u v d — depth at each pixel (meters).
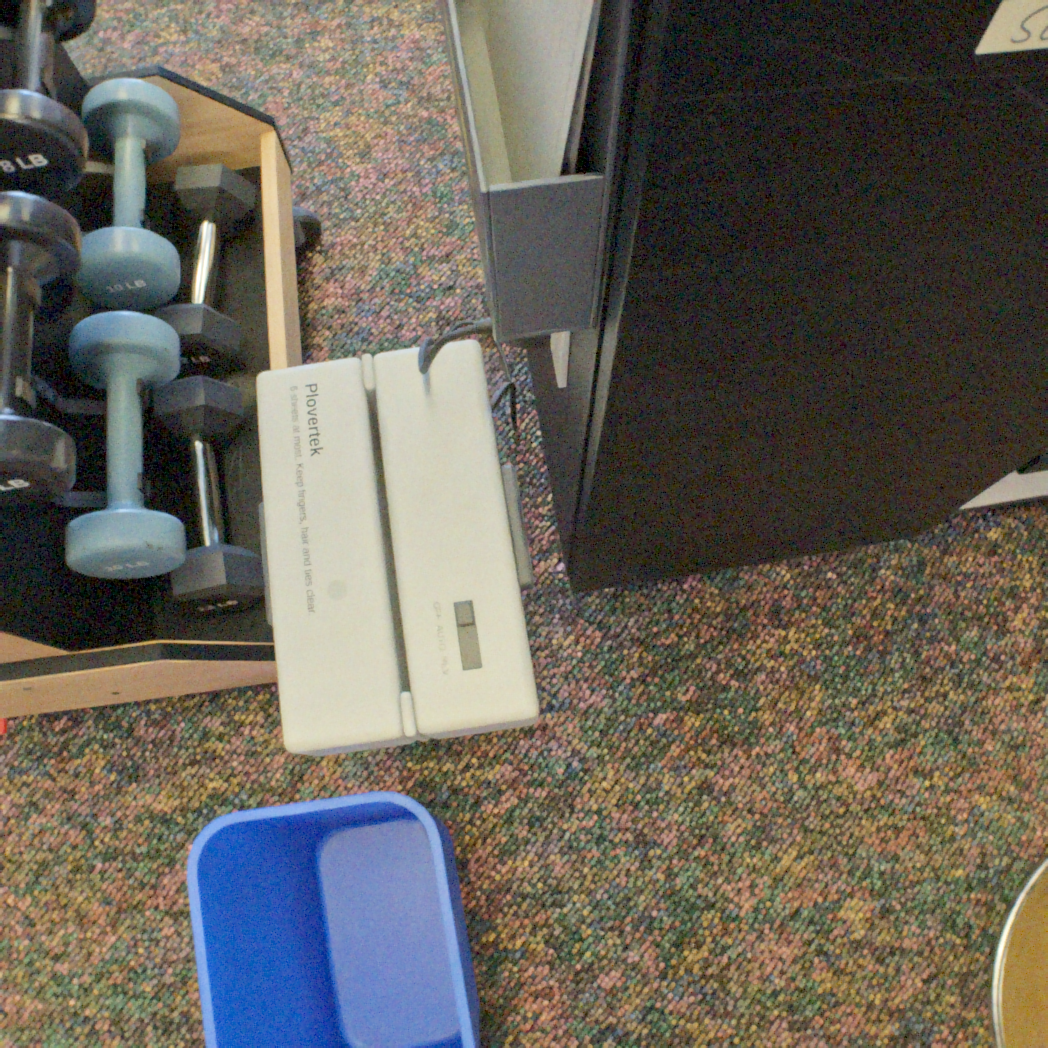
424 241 1.149
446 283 1.129
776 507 0.697
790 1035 0.863
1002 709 0.962
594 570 0.810
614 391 0.433
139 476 0.698
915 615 0.996
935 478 0.690
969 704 0.964
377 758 0.953
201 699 0.973
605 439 0.494
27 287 0.551
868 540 0.885
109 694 0.813
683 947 0.892
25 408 0.547
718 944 0.892
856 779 0.942
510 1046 0.863
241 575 0.810
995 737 0.953
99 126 0.808
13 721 0.964
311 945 0.845
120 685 0.773
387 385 0.669
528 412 1.074
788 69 0.234
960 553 1.018
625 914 0.903
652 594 1.006
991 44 0.232
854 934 0.892
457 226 1.155
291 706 0.598
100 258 0.734
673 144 0.260
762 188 0.288
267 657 0.764
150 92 0.803
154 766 0.950
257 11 1.283
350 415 0.662
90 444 0.781
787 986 0.878
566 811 0.936
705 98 0.242
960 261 0.354
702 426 0.498
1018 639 0.986
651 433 0.496
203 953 0.620
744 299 0.362
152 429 0.864
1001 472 0.707
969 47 0.233
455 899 0.790
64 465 0.532
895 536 0.889
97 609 0.746
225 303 0.979
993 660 0.979
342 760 0.953
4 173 0.613
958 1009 0.866
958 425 0.567
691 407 0.468
